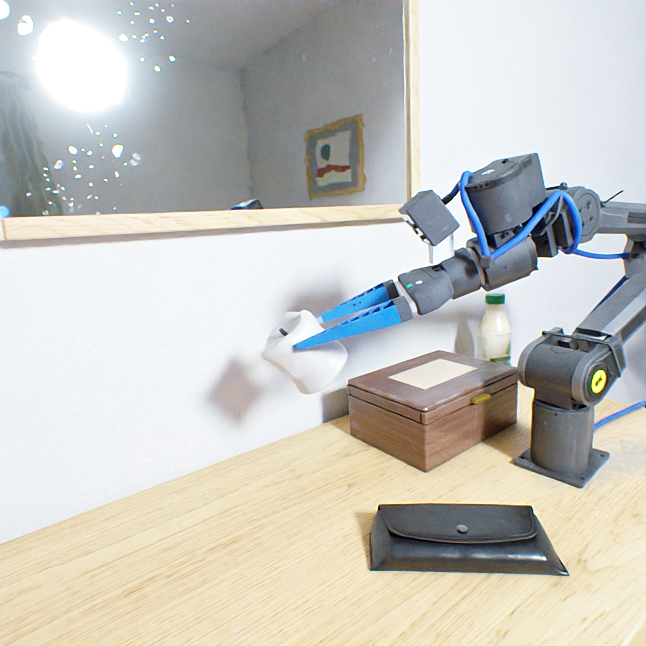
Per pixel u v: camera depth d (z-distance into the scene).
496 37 0.875
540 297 1.099
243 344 0.650
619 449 0.610
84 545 0.486
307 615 0.382
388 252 0.790
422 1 0.756
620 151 1.228
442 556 0.416
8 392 0.494
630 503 0.500
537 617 0.368
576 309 1.211
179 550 0.468
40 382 0.510
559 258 1.125
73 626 0.387
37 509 0.527
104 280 0.533
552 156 1.044
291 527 0.491
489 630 0.359
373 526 0.463
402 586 0.405
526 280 1.054
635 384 1.513
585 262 1.204
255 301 0.652
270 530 0.489
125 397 0.565
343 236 0.728
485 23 0.852
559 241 0.471
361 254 0.755
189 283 0.592
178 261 0.580
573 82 1.050
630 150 1.260
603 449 0.612
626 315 0.572
